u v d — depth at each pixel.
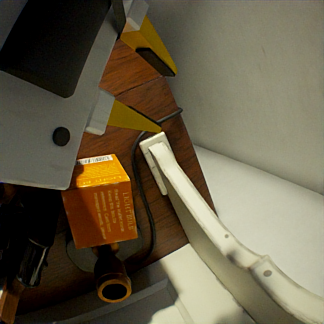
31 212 0.248
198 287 0.277
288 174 0.453
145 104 0.307
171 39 0.658
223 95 0.564
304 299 0.106
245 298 0.193
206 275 0.292
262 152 0.517
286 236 0.330
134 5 0.090
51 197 0.291
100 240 0.205
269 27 0.310
